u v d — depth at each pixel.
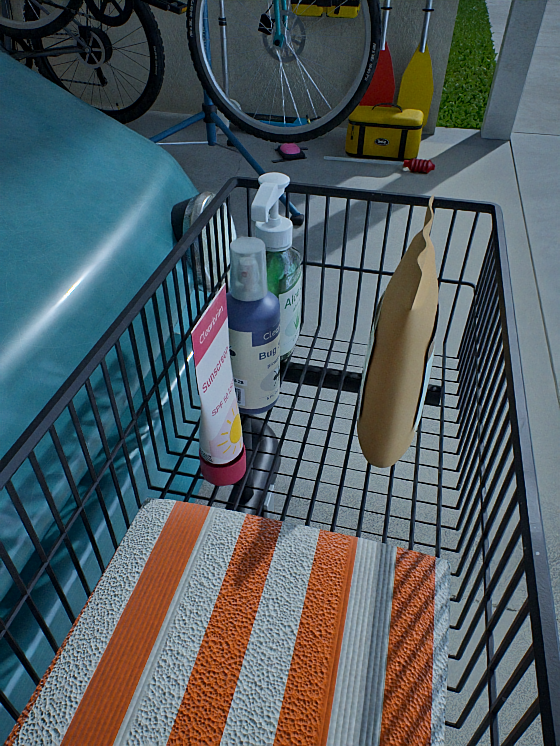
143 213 0.653
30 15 2.723
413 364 0.406
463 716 0.327
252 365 0.485
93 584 0.489
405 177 2.551
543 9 2.571
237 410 0.442
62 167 0.644
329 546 0.358
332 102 3.015
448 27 2.691
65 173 0.638
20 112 0.690
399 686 0.297
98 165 0.678
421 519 1.161
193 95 3.162
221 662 0.303
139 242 0.622
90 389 0.345
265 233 0.506
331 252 2.019
